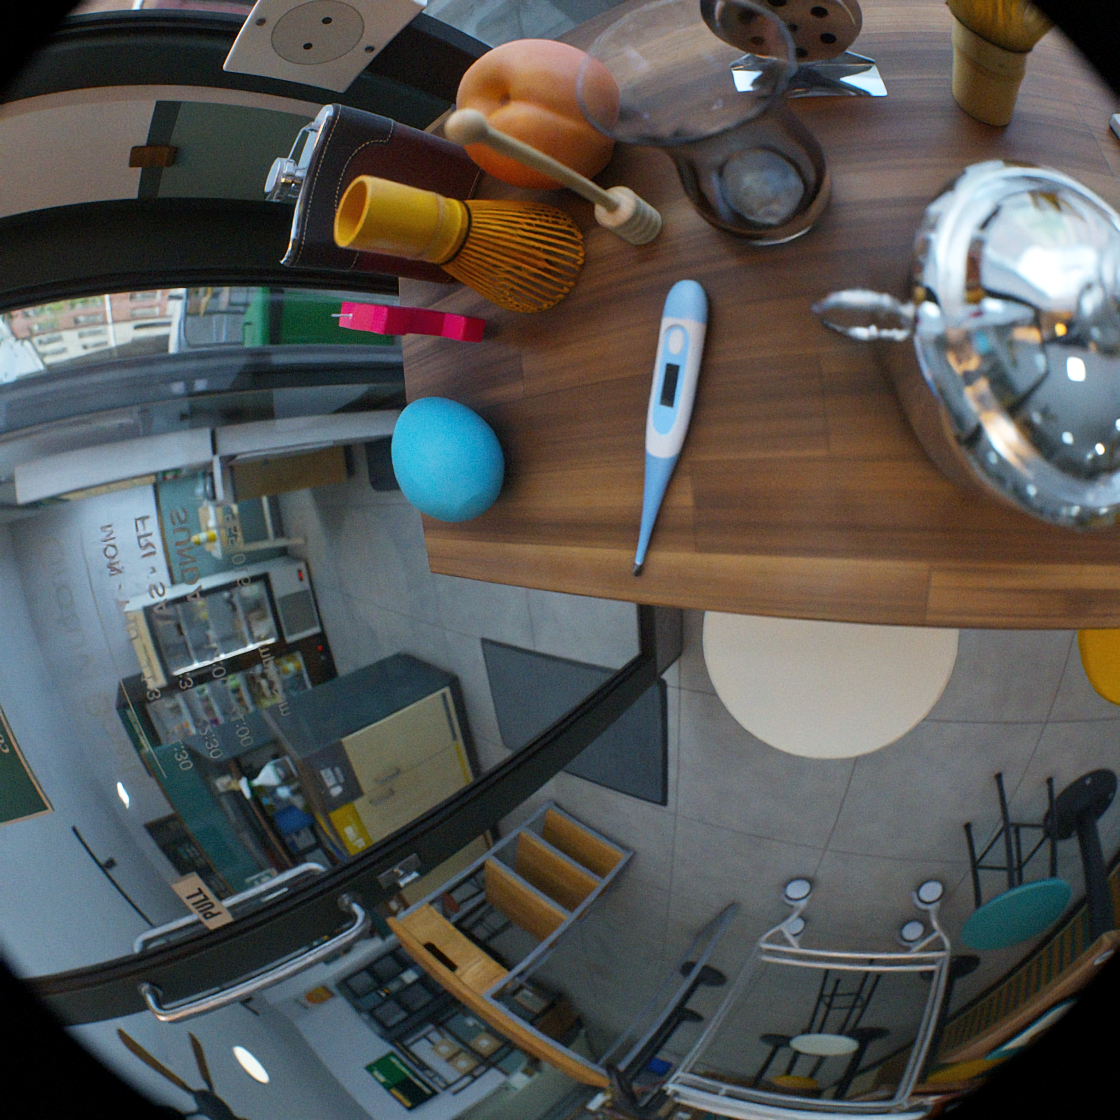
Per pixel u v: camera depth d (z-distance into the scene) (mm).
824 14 57
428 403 225
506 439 248
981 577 111
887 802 885
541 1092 2119
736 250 148
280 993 2037
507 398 242
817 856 1044
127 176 170
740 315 155
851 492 143
